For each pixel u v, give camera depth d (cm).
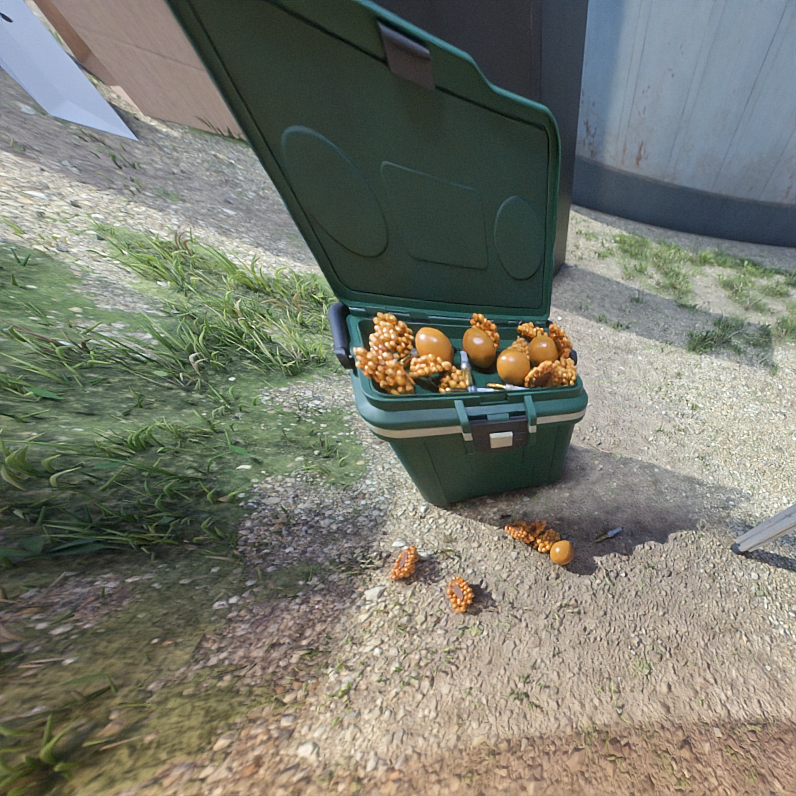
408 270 42.4
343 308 42.9
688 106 164.0
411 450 42.9
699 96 162.9
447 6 81.9
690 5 149.5
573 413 47.5
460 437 42.6
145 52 108.2
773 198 190.5
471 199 39.8
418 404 37.7
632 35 151.5
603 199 181.2
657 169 175.8
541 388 43.2
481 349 42.7
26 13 91.5
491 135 37.3
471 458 48.4
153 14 108.4
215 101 115.2
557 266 128.1
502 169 39.2
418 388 41.1
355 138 34.9
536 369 41.9
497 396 41.2
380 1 85.1
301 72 32.4
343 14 31.5
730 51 157.1
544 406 44.7
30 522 46.9
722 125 169.4
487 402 41.3
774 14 154.0
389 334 41.9
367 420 37.4
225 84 32.1
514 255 45.0
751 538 61.4
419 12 83.7
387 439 39.4
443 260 42.8
